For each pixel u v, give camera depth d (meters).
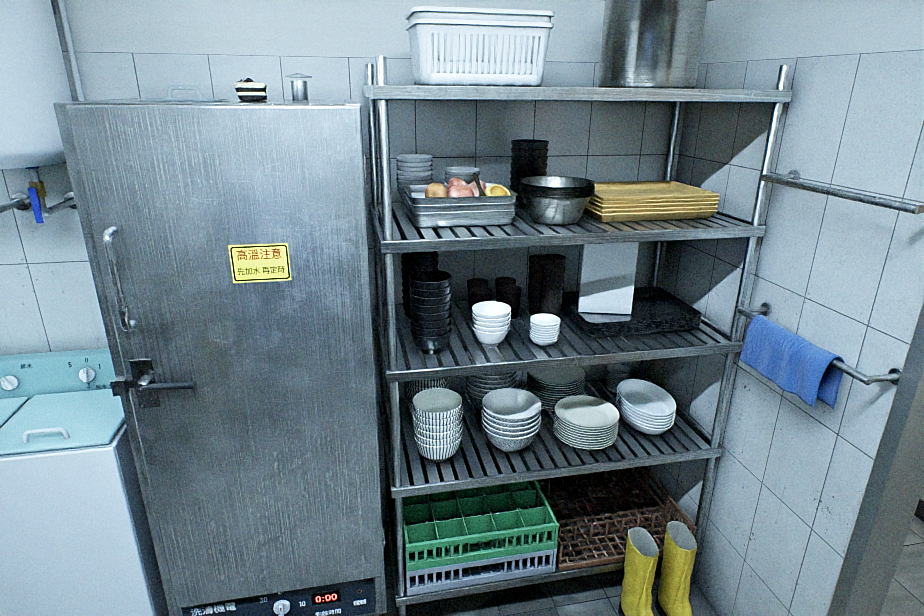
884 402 1.332
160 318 1.339
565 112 1.944
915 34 1.207
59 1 1.540
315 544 1.648
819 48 1.448
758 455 1.765
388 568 2.198
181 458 1.471
